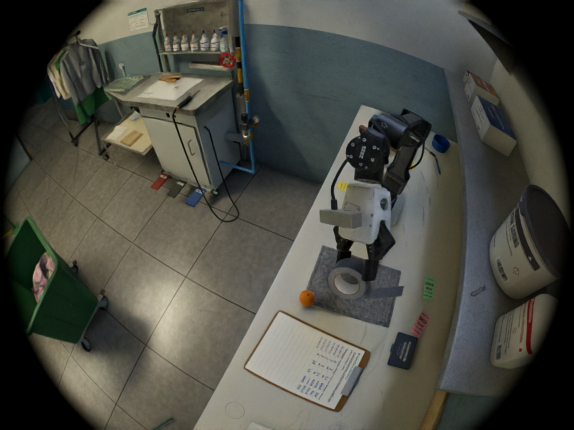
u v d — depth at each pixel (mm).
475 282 351
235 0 946
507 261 315
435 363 659
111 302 1582
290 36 1267
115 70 2007
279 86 1611
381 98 1368
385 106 1398
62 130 2999
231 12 1010
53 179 2328
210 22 1309
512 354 218
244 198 2131
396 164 818
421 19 849
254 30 1304
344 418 583
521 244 278
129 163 2393
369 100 1418
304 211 2068
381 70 1220
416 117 564
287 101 1689
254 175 2274
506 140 520
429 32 888
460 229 953
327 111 1623
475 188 471
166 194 2152
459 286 364
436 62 1007
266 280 1752
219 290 1701
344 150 1186
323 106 1604
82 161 2469
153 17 1360
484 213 433
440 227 958
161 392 1261
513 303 319
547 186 406
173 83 1519
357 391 633
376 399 612
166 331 1512
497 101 630
